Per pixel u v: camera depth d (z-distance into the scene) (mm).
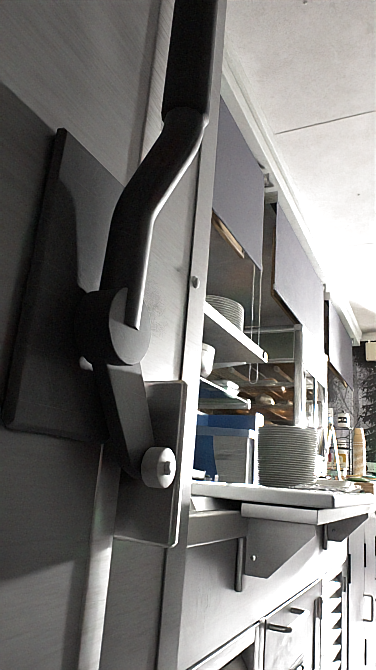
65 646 240
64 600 242
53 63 259
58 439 246
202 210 692
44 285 232
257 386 2625
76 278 254
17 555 217
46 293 233
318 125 2115
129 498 296
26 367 219
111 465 283
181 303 621
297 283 2656
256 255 2022
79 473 259
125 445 262
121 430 260
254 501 740
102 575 268
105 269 260
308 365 2536
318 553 1318
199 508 685
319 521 716
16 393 213
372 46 1705
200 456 1934
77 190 259
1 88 224
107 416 261
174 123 270
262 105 2032
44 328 230
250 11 1618
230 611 743
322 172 2433
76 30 279
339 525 1379
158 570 531
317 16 1613
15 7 235
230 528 723
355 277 3600
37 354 225
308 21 1635
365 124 2083
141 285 261
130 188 269
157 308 564
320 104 1997
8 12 230
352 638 1734
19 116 234
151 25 363
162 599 531
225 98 1828
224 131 1770
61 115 263
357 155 2284
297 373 2391
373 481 3009
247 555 779
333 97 1953
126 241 260
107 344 239
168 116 275
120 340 245
